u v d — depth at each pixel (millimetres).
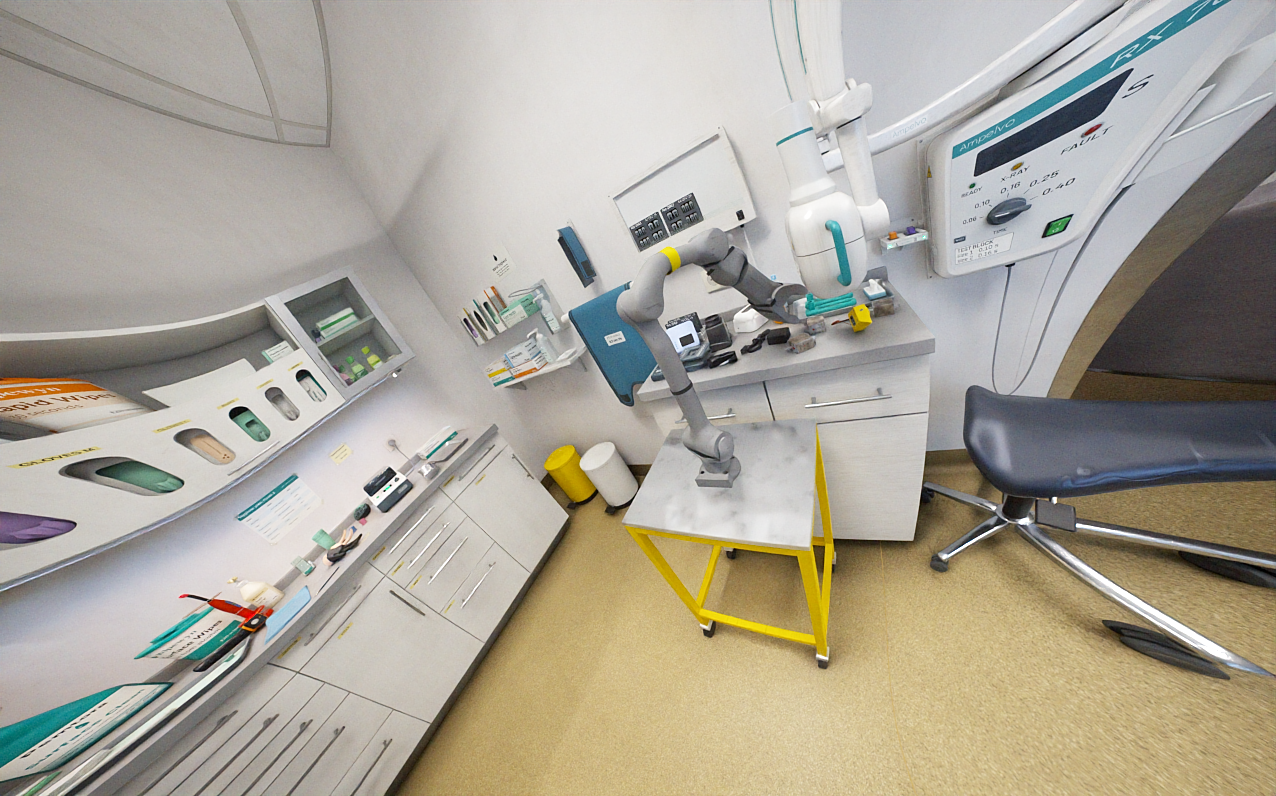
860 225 438
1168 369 725
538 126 971
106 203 957
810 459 628
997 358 768
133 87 1011
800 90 508
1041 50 448
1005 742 553
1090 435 510
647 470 2019
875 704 663
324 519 1323
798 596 1024
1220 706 546
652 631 1183
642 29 673
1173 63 443
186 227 1040
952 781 544
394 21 901
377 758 909
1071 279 614
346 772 869
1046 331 680
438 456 1608
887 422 697
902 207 686
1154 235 558
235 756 714
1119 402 541
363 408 1548
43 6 901
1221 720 539
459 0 787
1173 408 500
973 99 478
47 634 837
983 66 510
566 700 1075
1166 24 433
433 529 1290
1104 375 1009
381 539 1096
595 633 1287
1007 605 677
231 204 1128
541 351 1594
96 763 703
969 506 837
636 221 1028
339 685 889
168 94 1035
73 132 962
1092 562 679
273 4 956
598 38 722
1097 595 643
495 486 1569
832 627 880
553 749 927
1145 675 570
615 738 891
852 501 902
